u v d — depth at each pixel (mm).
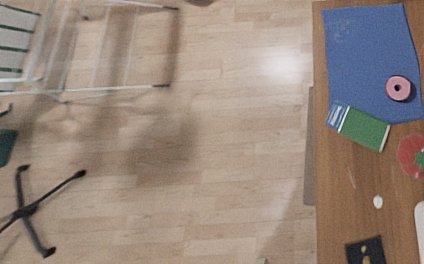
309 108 632
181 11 1249
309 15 1214
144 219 942
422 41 382
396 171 322
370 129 331
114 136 1052
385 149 332
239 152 1011
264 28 1199
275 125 1042
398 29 390
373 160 328
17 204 927
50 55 1194
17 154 1042
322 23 399
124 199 968
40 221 953
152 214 947
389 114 346
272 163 992
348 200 313
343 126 333
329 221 306
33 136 1065
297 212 930
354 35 389
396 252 293
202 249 902
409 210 307
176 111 1078
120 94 1114
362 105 352
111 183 989
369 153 331
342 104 348
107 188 984
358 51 380
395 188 316
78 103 1107
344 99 356
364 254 292
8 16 939
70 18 1261
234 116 1061
